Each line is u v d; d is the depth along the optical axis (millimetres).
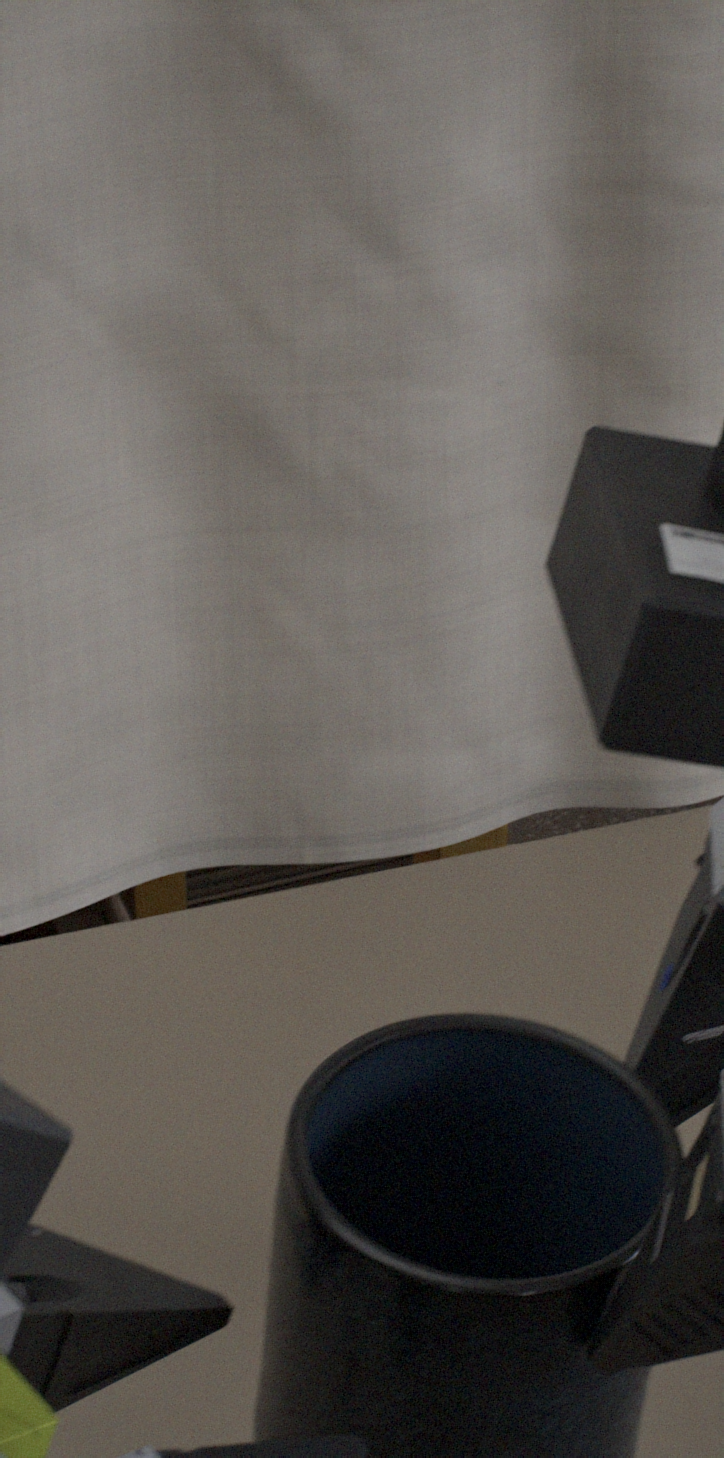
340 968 1318
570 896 1356
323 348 1284
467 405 1310
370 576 1327
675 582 683
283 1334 782
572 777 1403
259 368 1286
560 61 1272
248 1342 1144
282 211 1259
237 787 1362
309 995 1304
